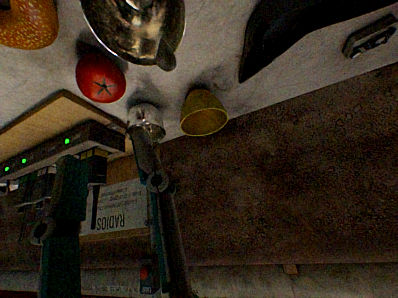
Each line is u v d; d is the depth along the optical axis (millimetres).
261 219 838
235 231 877
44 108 258
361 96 744
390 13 216
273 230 805
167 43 158
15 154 388
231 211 909
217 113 320
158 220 90
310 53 259
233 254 853
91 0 121
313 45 245
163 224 89
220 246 890
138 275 1369
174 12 148
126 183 484
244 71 246
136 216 433
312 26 176
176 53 221
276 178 833
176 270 81
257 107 392
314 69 296
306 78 317
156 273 329
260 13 174
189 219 996
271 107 840
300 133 828
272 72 286
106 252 1221
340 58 280
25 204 379
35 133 319
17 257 1667
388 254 634
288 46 209
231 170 938
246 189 887
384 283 800
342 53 265
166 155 1139
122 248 1178
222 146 959
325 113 785
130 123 269
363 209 700
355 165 733
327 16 159
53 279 86
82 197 127
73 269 100
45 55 196
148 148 125
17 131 304
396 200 662
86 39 186
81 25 172
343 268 896
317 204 749
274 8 160
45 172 371
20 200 381
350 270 878
